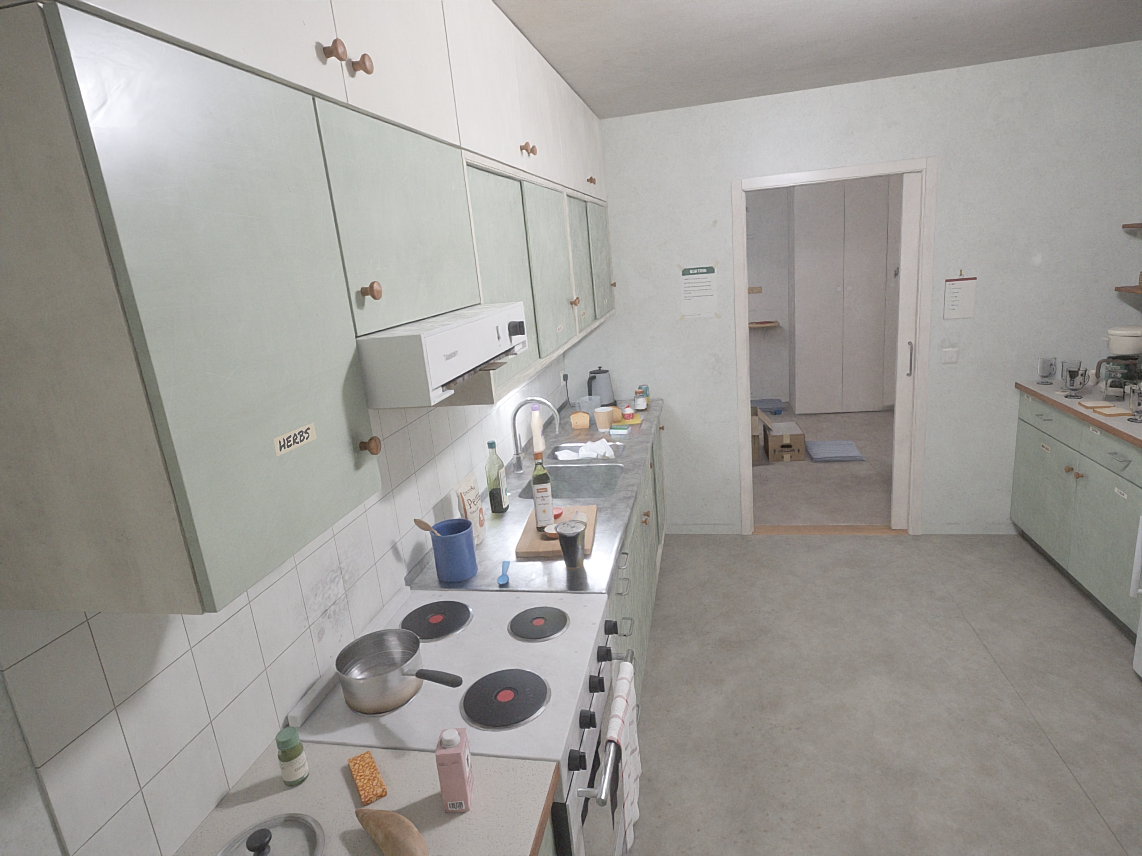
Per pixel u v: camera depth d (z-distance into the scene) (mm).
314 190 945
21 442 722
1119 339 3030
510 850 1018
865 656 2791
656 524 3658
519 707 1328
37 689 871
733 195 3531
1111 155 3154
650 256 3716
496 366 1309
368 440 1033
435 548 1884
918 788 2120
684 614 3236
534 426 3057
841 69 2987
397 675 1346
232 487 764
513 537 2162
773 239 6724
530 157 2112
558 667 1457
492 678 1428
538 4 1865
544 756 1202
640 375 3914
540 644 1550
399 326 1199
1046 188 3243
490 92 1742
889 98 3276
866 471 4881
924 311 3493
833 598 3250
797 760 2278
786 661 2807
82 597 767
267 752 1283
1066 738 2263
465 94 1559
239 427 778
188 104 722
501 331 1393
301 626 1414
